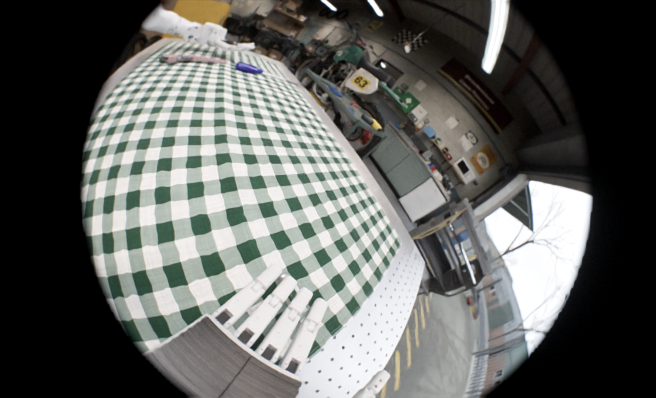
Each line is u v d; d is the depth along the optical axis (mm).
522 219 1595
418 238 1034
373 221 352
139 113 72
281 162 261
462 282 811
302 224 218
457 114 2226
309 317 100
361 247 271
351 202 337
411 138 2905
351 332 150
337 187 335
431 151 2546
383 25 2572
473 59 1540
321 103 1641
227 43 277
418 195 2535
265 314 80
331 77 1548
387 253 314
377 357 132
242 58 439
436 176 2474
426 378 550
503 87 1294
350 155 496
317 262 195
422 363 741
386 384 459
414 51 2382
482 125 1914
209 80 231
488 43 588
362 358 123
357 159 516
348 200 334
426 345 977
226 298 96
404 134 2989
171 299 52
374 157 3013
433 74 2307
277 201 212
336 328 143
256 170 214
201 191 137
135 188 63
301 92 590
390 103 3120
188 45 216
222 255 120
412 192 2602
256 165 218
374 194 444
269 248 162
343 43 1291
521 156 1141
